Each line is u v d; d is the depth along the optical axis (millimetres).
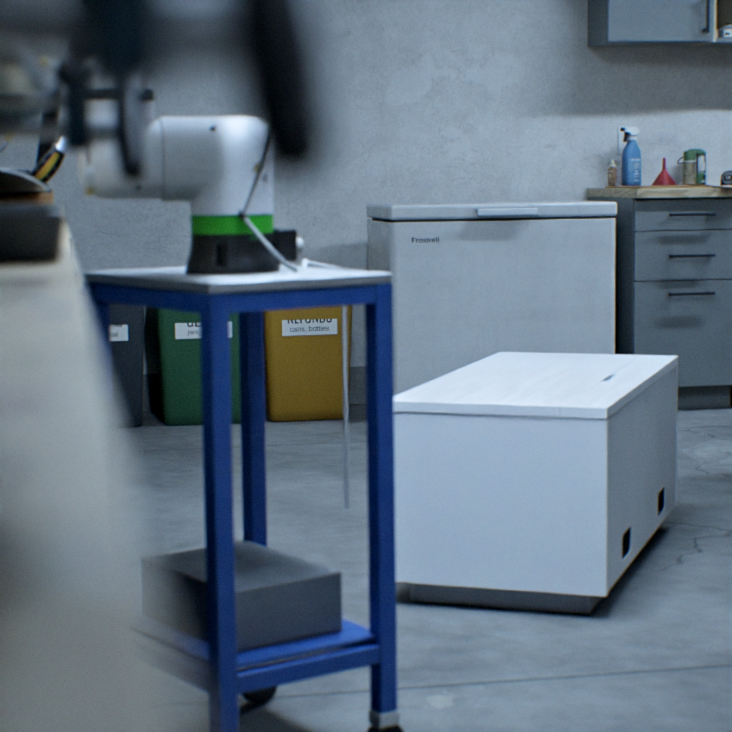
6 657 229
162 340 6431
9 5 374
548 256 6512
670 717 2947
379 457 2659
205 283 2461
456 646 3408
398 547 3712
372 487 2678
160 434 6282
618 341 6799
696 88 7176
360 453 5792
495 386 3900
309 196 6920
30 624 246
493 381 3995
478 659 3315
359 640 2688
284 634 2661
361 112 6921
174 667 2639
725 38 6913
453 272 6449
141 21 351
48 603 258
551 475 3579
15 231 1277
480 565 3654
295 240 2752
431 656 3339
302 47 371
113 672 222
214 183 2639
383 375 2650
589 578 3577
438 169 7008
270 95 362
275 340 6501
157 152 2614
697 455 5659
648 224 6574
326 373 6562
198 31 376
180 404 6475
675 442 4501
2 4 374
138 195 2651
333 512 4782
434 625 3569
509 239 6476
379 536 2674
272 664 2598
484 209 6406
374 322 2638
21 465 383
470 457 3634
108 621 247
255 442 2988
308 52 371
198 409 6489
